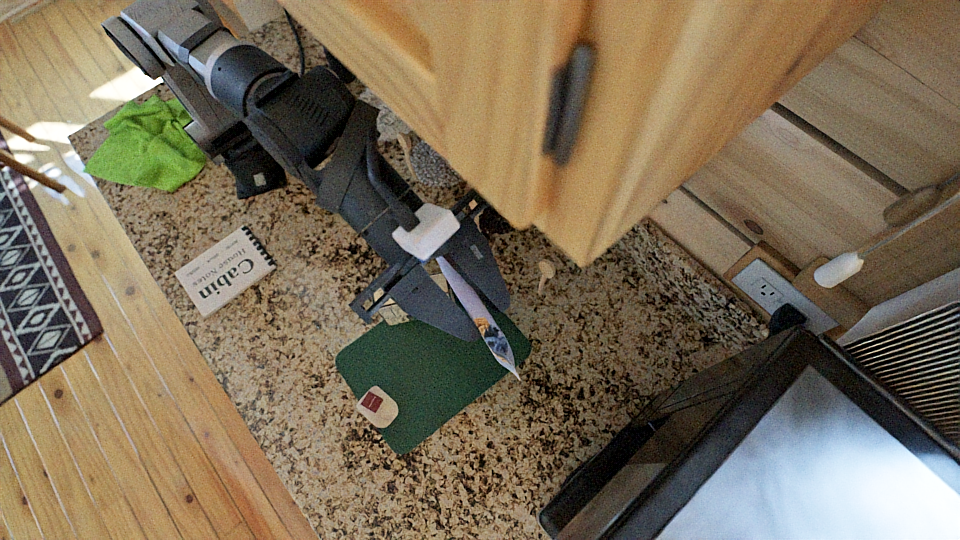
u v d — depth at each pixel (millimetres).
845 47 351
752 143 478
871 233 437
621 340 712
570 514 583
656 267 709
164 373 1640
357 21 213
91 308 1739
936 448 305
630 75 135
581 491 593
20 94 2205
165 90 944
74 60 2284
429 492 635
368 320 370
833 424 311
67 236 1876
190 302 756
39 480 1508
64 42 2340
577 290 746
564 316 729
